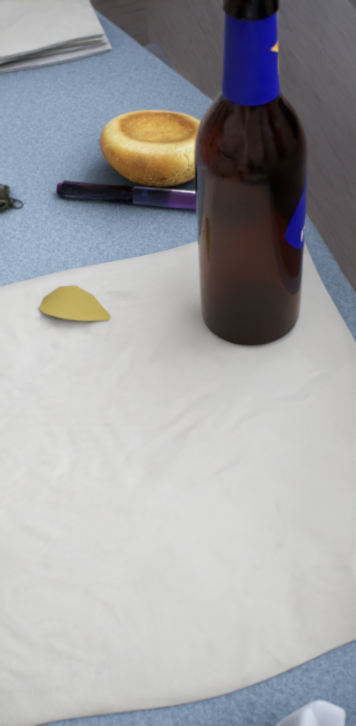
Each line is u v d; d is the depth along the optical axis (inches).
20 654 21.82
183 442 25.19
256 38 21.84
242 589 22.58
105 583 22.83
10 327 27.85
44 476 24.73
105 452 25.10
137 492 24.33
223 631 21.96
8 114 33.98
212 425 25.48
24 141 33.02
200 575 22.85
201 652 21.67
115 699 21.09
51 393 26.35
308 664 21.43
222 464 24.73
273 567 22.89
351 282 37.61
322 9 33.90
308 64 36.25
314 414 25.53
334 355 26.71
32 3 37.14
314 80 36.11
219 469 24.64
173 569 22.98
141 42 57.23
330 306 27.81
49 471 24.82
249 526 23.60
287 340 27.11
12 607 22.54
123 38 36.54
